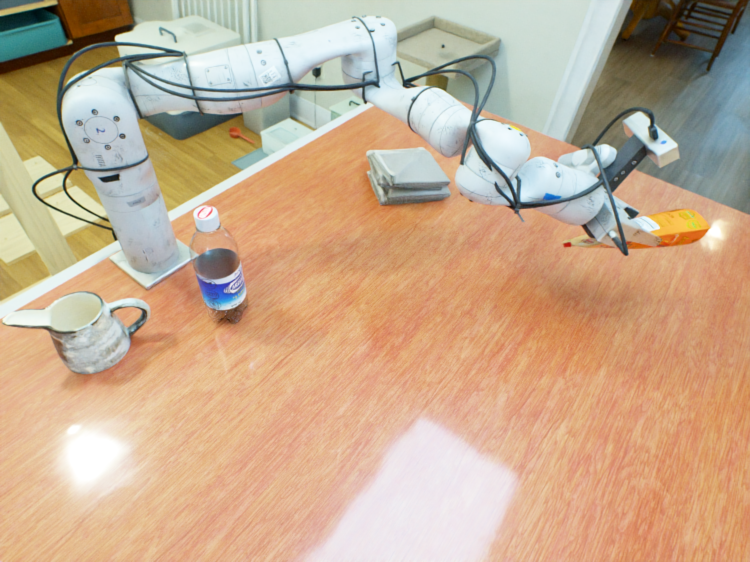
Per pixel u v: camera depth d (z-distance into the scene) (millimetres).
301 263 909
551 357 799
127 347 748
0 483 606
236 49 691
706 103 3254
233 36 2441
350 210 1028
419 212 1039
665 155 593
